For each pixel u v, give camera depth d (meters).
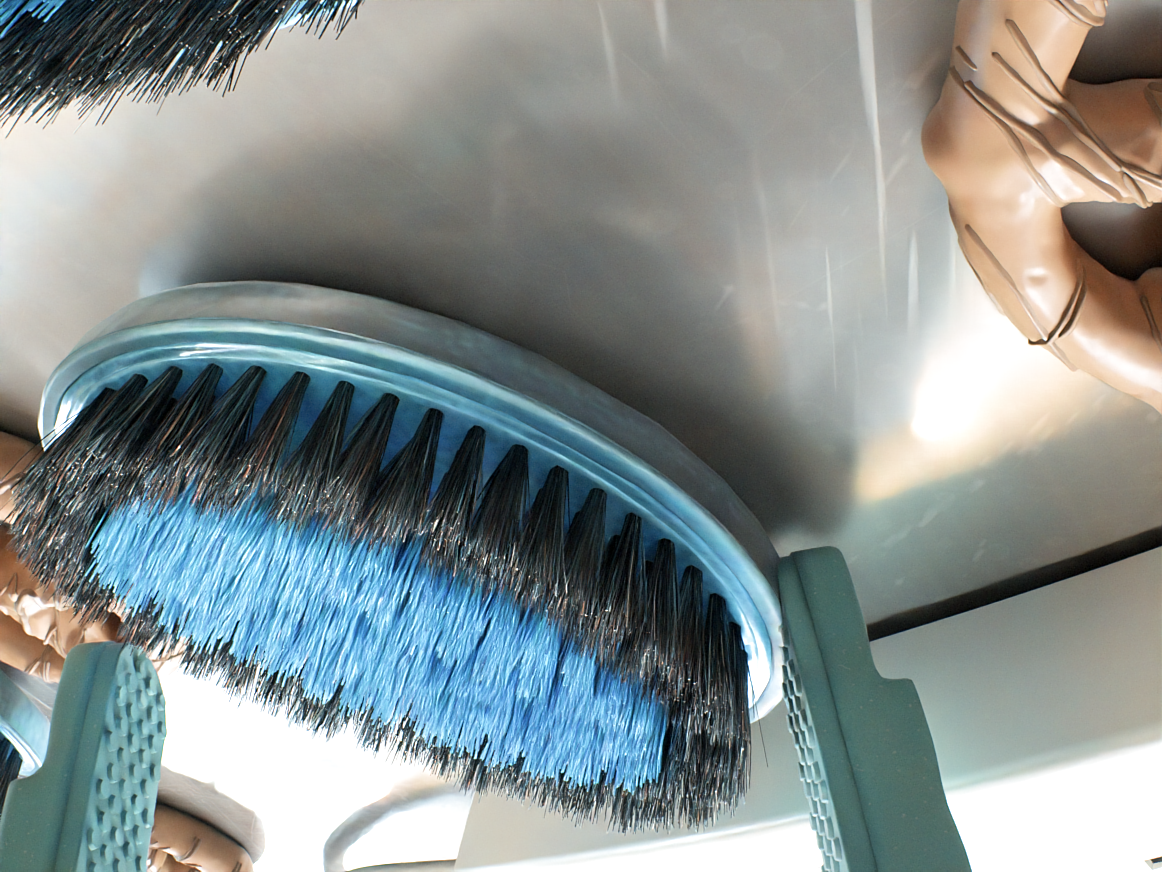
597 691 0.150
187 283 0.159
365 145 0.137
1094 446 0.151
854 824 0.130
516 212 0.141
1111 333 0.121
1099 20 0.096
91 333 0.148
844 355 0.148
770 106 0.124
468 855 0.220
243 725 0.262
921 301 0.139
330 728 0.176
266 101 0.134
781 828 0.177
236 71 0.131
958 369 0.146
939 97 0.119
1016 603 0.173
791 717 0.161
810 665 0.148
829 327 0.145
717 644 0.151
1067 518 0.162
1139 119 0.103
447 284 0.151
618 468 0.147
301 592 0.147
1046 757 0.152
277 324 0.139
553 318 0.152
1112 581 0.163
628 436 0.148
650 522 0.152
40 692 0.277
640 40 0.121
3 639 0.233
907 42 0.115
